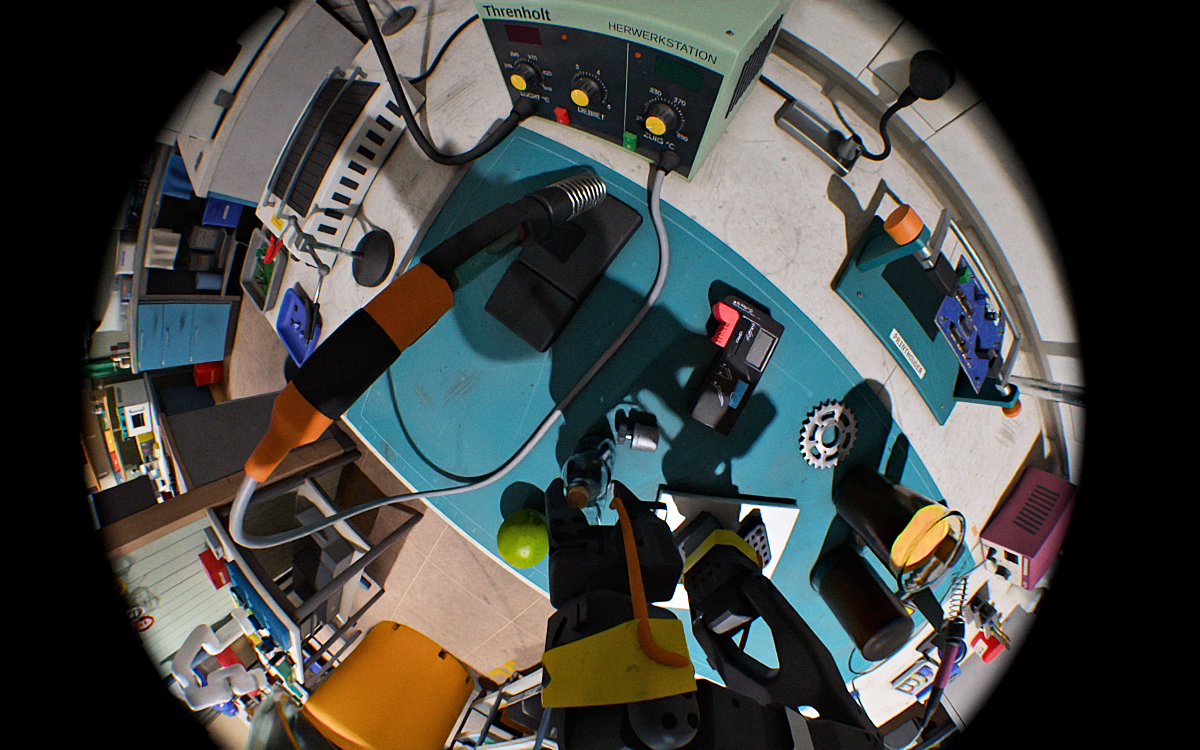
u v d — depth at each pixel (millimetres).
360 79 197
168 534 409
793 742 54
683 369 263
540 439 300
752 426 261
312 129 217
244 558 595
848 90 150
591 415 286
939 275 131
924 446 225
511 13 113
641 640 73
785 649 117
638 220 231
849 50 95
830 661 102
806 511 264
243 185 421
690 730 53
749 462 267
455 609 1495
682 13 88
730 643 152
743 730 56
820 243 218
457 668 1595
